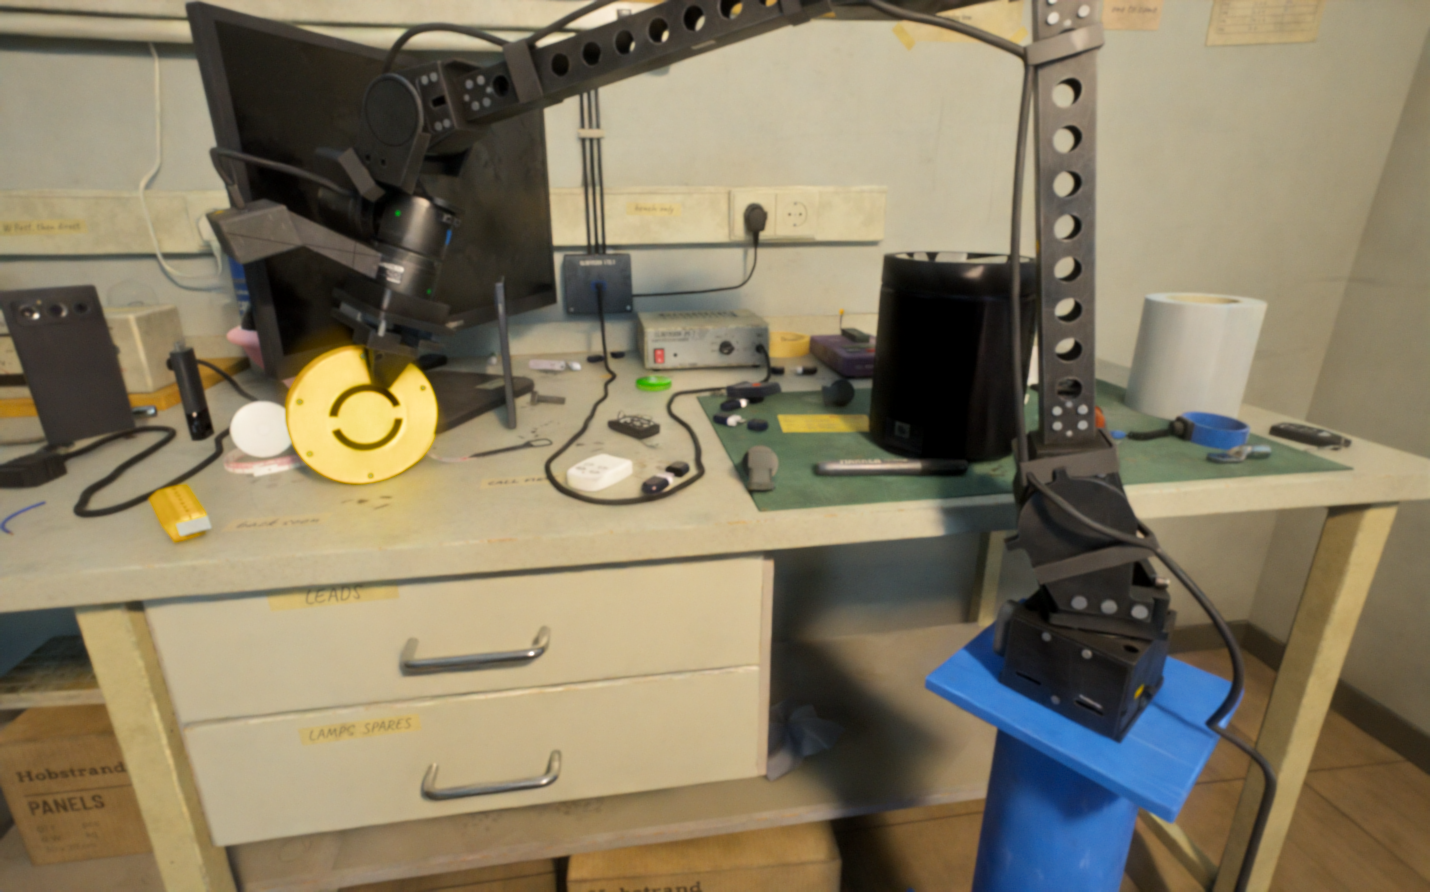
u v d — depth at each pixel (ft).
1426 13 4.134
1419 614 4.351
